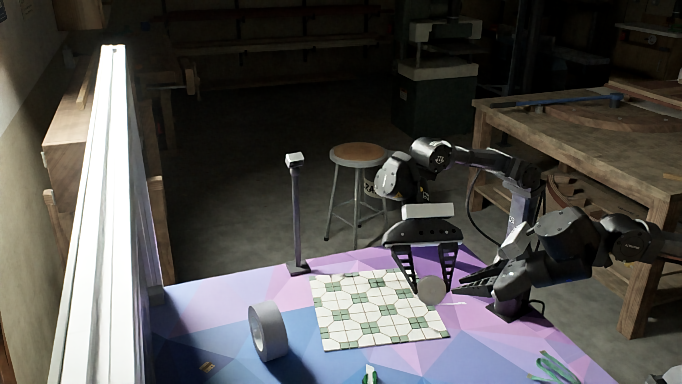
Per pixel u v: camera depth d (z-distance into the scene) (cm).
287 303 141.8
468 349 126.2
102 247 43.7
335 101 644.4
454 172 450.7
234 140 519.6
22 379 157.6
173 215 379.4
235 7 679.8
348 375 118.5
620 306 287.4
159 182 199.7
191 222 370.2
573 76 765.4
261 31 706.0
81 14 310.9
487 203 398.3
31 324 174.6
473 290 88.3
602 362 249.4
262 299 143.3
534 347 126.9
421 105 504.7
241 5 684.9
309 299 143.4
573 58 483.4
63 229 195.0
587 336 265.7
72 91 221.2
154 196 201.3
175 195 408.7
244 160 473.2
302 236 353.4
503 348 126.5
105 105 77.3
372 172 373.8
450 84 505.9
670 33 551.4
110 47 117.8
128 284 37.5
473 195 379.6
